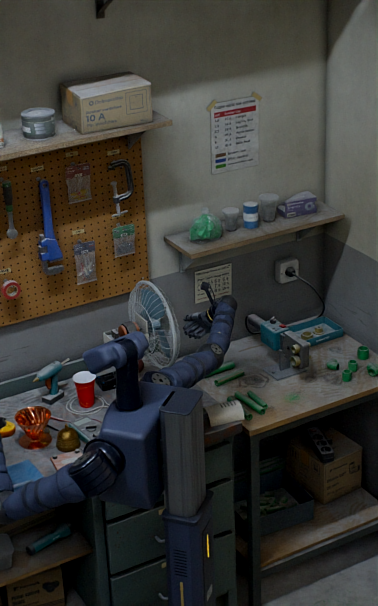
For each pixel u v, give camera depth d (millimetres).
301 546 4323
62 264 3989
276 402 4083
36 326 4057
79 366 4167
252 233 4176
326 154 4409
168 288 4282
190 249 4068
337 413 4804
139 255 4134
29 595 4024
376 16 3943
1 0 3564
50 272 3914
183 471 3236
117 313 4208
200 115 4076
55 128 3661
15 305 3956
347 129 4251
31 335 4060
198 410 3226
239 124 4168
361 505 4536
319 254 4590
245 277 4445
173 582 3409
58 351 4141
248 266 4432
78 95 3626
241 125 4174
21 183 3798
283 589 4396
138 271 4158
